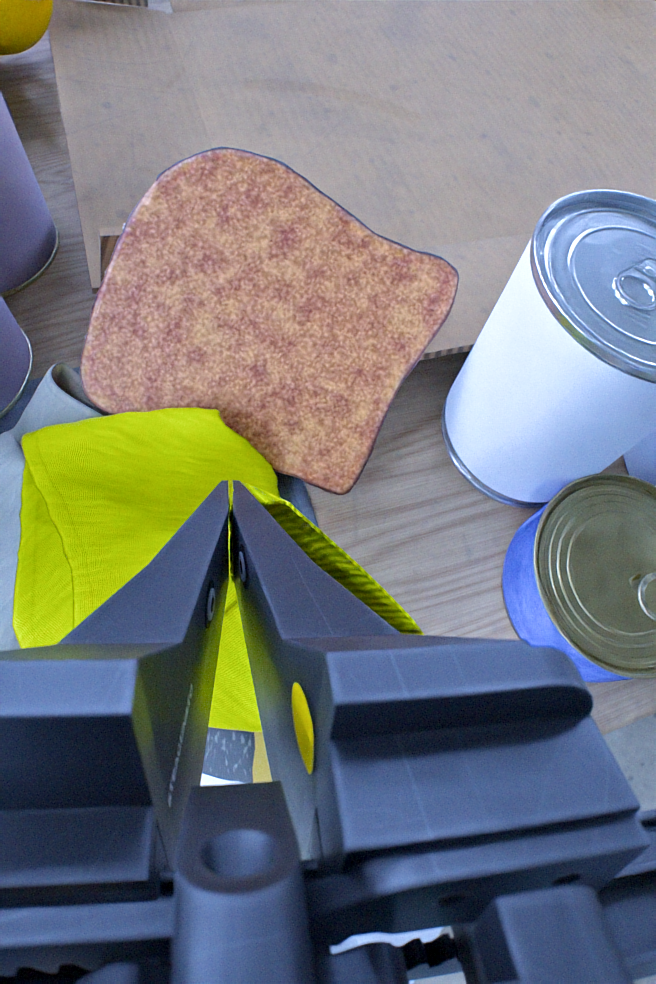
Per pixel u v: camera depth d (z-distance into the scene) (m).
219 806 0.053
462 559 0.248
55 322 0.271
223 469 0.225
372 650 0.054
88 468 0.212
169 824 0.069
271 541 0.098
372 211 0.312
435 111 0.353
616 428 0.185
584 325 0.162
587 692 0.054
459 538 0.251
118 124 0.306
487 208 0.323
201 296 0.208
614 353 0.155
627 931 0.059
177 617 0.077
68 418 0.226
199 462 0.219
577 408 0.181
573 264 0.171
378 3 0.397
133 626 0.074
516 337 0.185
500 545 0.252
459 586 0.243
